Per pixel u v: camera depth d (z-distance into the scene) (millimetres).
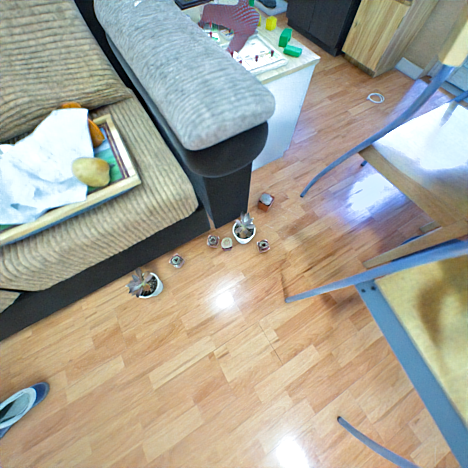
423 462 672
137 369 792
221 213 858
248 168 683
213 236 945
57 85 602
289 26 1822
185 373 784
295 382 766
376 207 1062
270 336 829
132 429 719
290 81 782
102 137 567
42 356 816
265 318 857
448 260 481
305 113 1360
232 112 416
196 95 428
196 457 687
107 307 886
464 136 646
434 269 478
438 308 446
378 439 697
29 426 728
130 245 672
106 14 630
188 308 878
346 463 674
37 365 803
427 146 635
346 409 731
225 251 980
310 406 736
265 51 768
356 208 1061
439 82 428
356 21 1374
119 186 520
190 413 734
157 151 643
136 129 688
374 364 784
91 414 738
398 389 751
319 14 1519
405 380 762
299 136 1276
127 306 886
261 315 862
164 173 604
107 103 717
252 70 706
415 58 1430
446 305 448
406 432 703
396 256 754
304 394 751
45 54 574
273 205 1078
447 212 544
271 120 906
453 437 391
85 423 728
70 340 837
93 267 702
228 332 838
